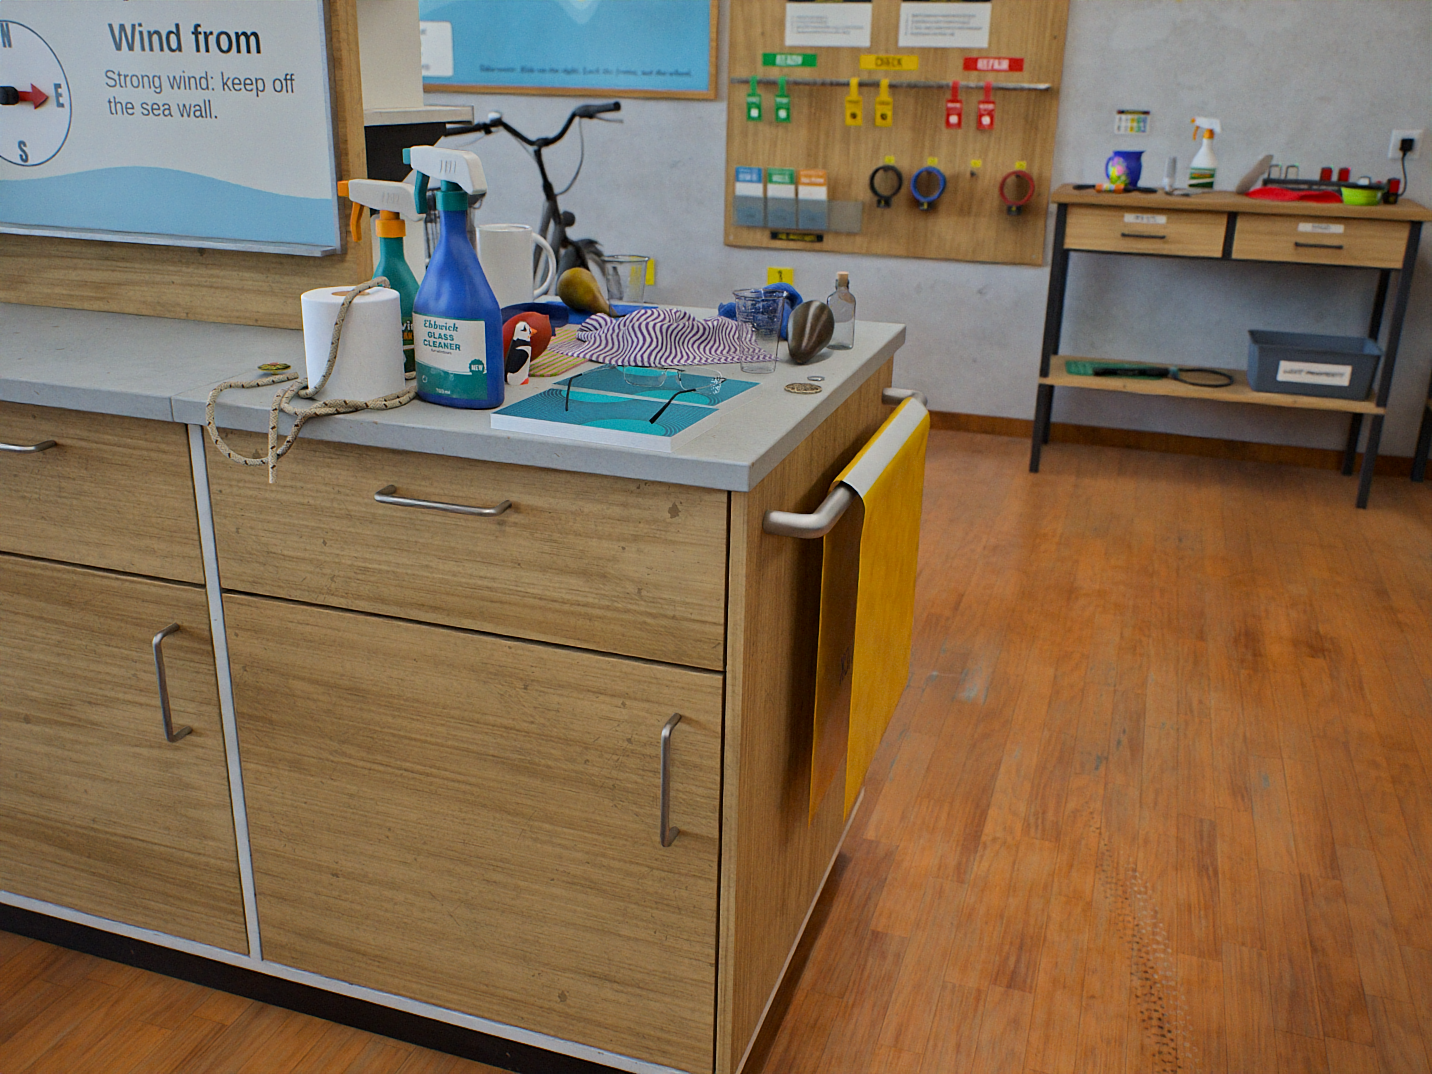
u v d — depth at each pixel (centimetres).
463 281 136.6
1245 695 276.7
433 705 148.9
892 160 453.7
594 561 136.0
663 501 131.2
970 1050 174.1
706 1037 151.2
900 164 453.3
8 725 173.2
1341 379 395.3
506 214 509.1
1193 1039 177.1
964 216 451.8
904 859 216.2
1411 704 274.3
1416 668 291.4
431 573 143.2
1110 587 333.9
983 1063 171.9
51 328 177.4
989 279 457.3
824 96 454.4
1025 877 212.1
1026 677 282.7
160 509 152.9
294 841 162.8
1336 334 427.0
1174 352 445.0
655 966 150.3
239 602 153.5
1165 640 303.0
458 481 138.3
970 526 376.7
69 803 174.2
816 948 193.7
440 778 151.9
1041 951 194.2
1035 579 338.1
